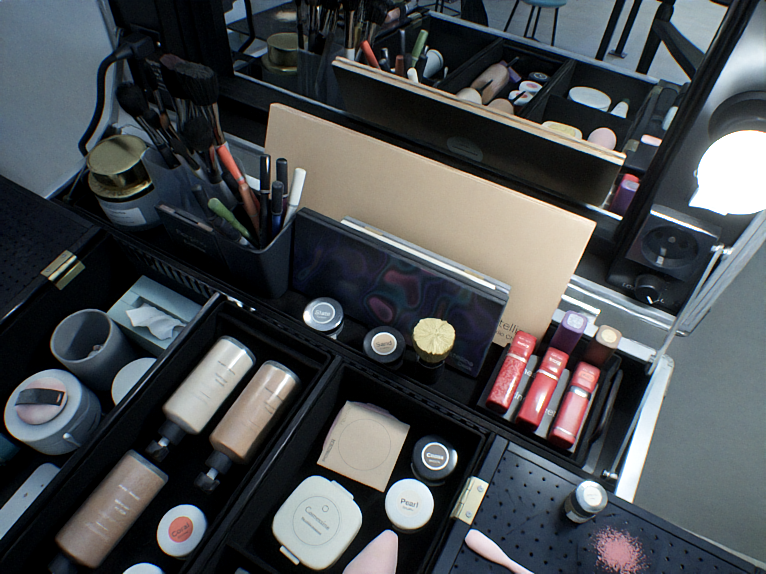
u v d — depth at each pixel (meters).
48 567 0.381
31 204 0.548
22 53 0.941
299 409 0.430
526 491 0.382
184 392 0.451
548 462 0.393
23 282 0.490
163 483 0.445
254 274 0.496
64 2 0.780
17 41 0.918
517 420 0.421
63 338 0.519
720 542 1.181
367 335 0.475
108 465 0.435
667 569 0.351
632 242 0.411
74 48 0.858
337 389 0.465
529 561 0.355
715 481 0.987
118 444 0.436
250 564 0.410
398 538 0.420
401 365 0.485
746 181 0.272
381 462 0.437
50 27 0.844
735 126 0.304
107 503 0.399
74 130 1.074
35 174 1.352
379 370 0.449
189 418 0.442
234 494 0.394
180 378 0.479
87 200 0.578
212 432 0.470
